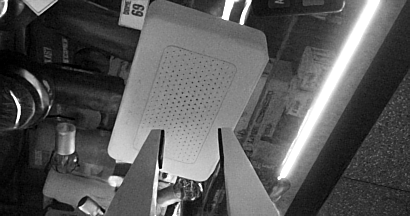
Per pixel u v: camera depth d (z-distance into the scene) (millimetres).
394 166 1660
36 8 318
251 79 312
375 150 1620
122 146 355
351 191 1748
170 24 291
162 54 305
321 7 294
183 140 348
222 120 334
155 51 303
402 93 1472
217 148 351
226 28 303
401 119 1533
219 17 312
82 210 425
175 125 340
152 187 237
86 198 425
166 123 339
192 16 301
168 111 332
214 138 345
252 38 303
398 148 1609
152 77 315
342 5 294
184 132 343
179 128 341
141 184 240
